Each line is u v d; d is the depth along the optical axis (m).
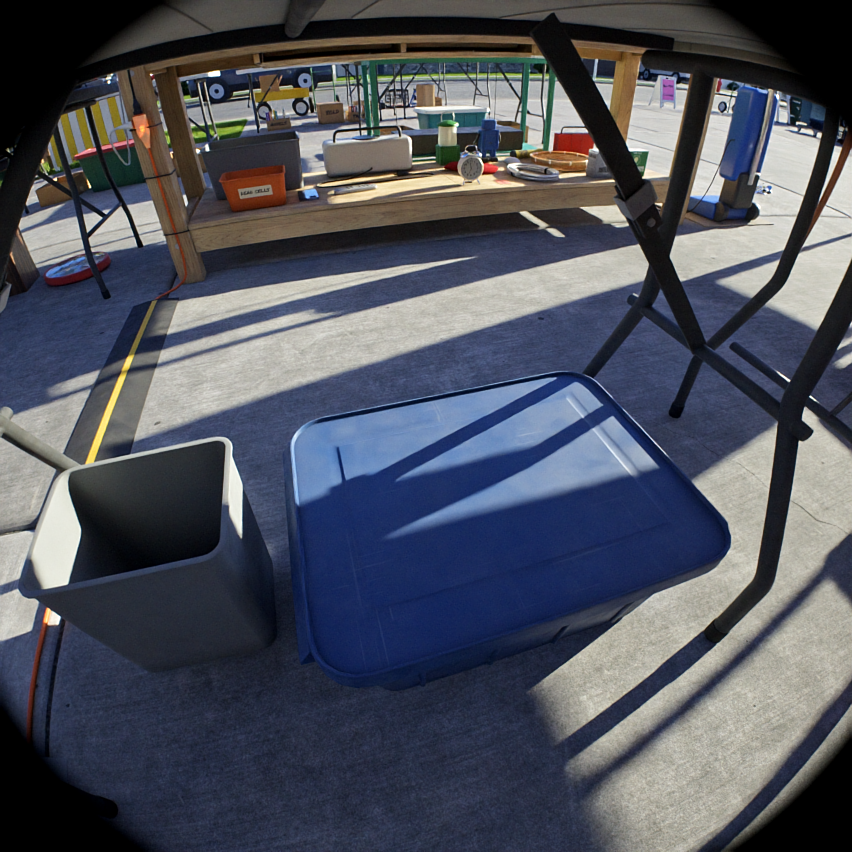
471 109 3.631
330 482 0.598
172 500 0.620
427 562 0.505
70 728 0.531
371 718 0.567
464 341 1.272
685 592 0.689
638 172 0.362
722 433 0.967
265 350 1.256
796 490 0.837
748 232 2.056
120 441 0.971
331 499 0.576
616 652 0.624
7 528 0.798
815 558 0.719
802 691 0.556
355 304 1.459
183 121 1.700
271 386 1.125
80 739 0.522
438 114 3.583
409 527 0.541
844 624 0.623
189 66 1.598
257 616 0.575
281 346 1.270
